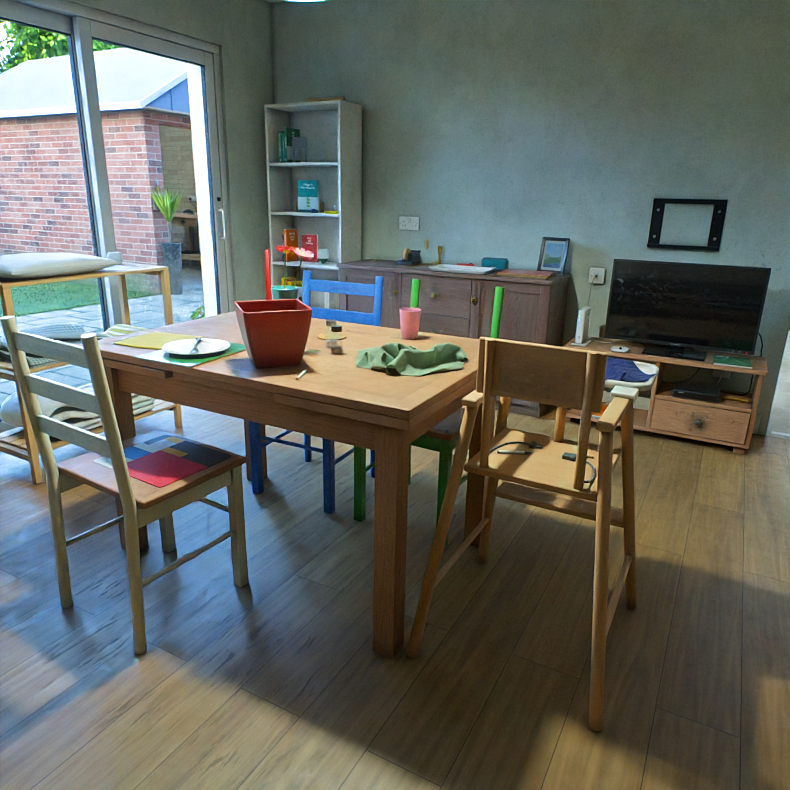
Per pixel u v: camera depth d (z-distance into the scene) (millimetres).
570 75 3427
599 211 3537
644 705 1573
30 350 1589
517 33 3501
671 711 1556
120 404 2028
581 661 1718
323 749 1430
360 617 1879
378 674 1657
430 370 1720
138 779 1348
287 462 2955
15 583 2008
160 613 1879
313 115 4228
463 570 2127
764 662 1728
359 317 2644
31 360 2621
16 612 1871
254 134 4261
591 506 1915
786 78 2979
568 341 3816
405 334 2124
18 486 2663
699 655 1750
